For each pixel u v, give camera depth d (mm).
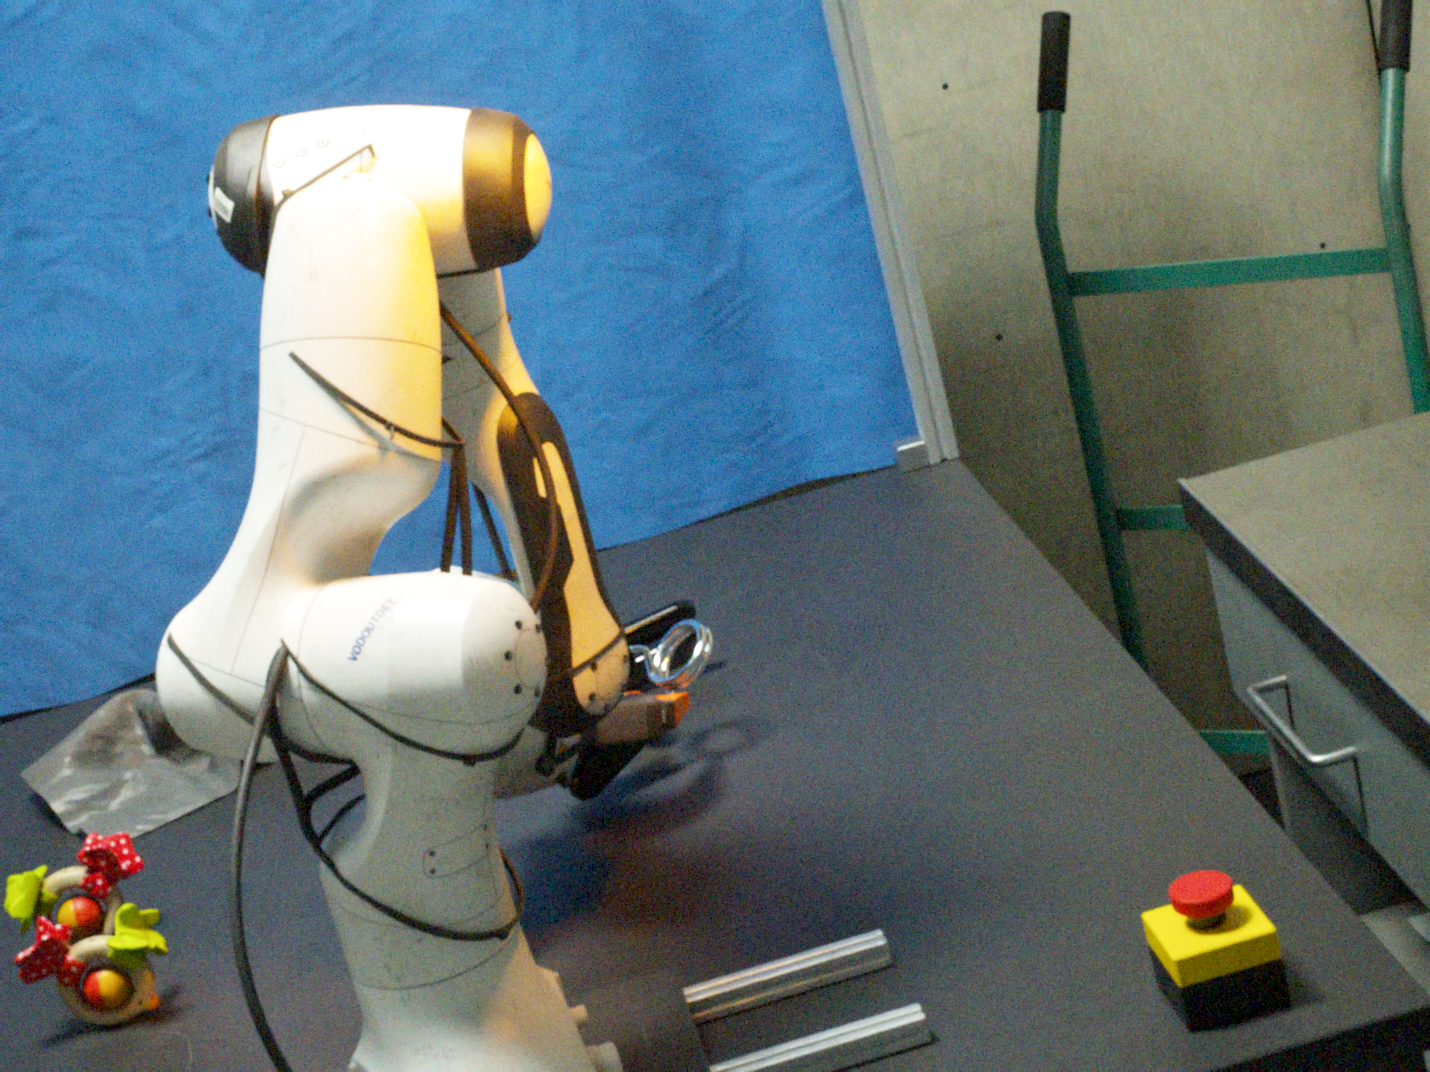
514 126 1921
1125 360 3637
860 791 2352
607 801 2449
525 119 2874
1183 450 3685
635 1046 2011
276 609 1809
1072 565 3711
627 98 2886
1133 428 3666
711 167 2937
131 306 2875
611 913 2260
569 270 2923
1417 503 2490
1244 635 2630
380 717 1774
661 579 2896
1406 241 3080
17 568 2925
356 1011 2214
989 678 2494
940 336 3592
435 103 2867
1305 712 2495
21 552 2919
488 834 1860
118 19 2792
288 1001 2256
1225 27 3528
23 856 2641
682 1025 2021
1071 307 3295
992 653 2540
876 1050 1970
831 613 2710
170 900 2478
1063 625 2560
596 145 2892
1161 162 3567
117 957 2266
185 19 2806
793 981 2077
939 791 2319
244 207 1910
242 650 1810
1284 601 2410
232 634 1815
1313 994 1921
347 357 1807
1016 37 3493
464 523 1856
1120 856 2152
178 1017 2277
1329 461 2624
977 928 2103
